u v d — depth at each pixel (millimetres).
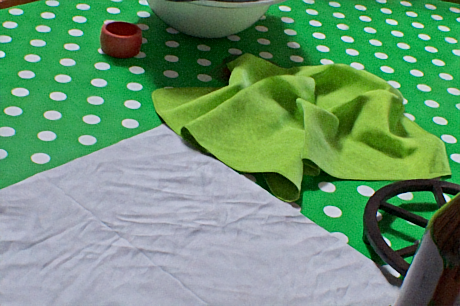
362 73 945
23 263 638
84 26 1008
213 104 862
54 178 734
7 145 770
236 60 967
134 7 1079
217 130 829
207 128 823
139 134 820
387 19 1179
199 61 976
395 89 930
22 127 799
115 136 811
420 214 778
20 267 634
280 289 658
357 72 947
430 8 1242
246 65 921
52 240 665
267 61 974
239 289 650
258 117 862
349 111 889
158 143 811
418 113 950
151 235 689
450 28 1187
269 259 687
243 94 867
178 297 631
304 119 822
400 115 903
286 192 773
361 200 783
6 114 815
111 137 809
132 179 753
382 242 699
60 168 751
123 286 633
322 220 746
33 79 881
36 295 610
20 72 889
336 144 858
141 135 819
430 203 797
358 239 731
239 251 690
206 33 997
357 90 943
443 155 856
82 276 634
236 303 637
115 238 678
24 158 757
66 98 858
